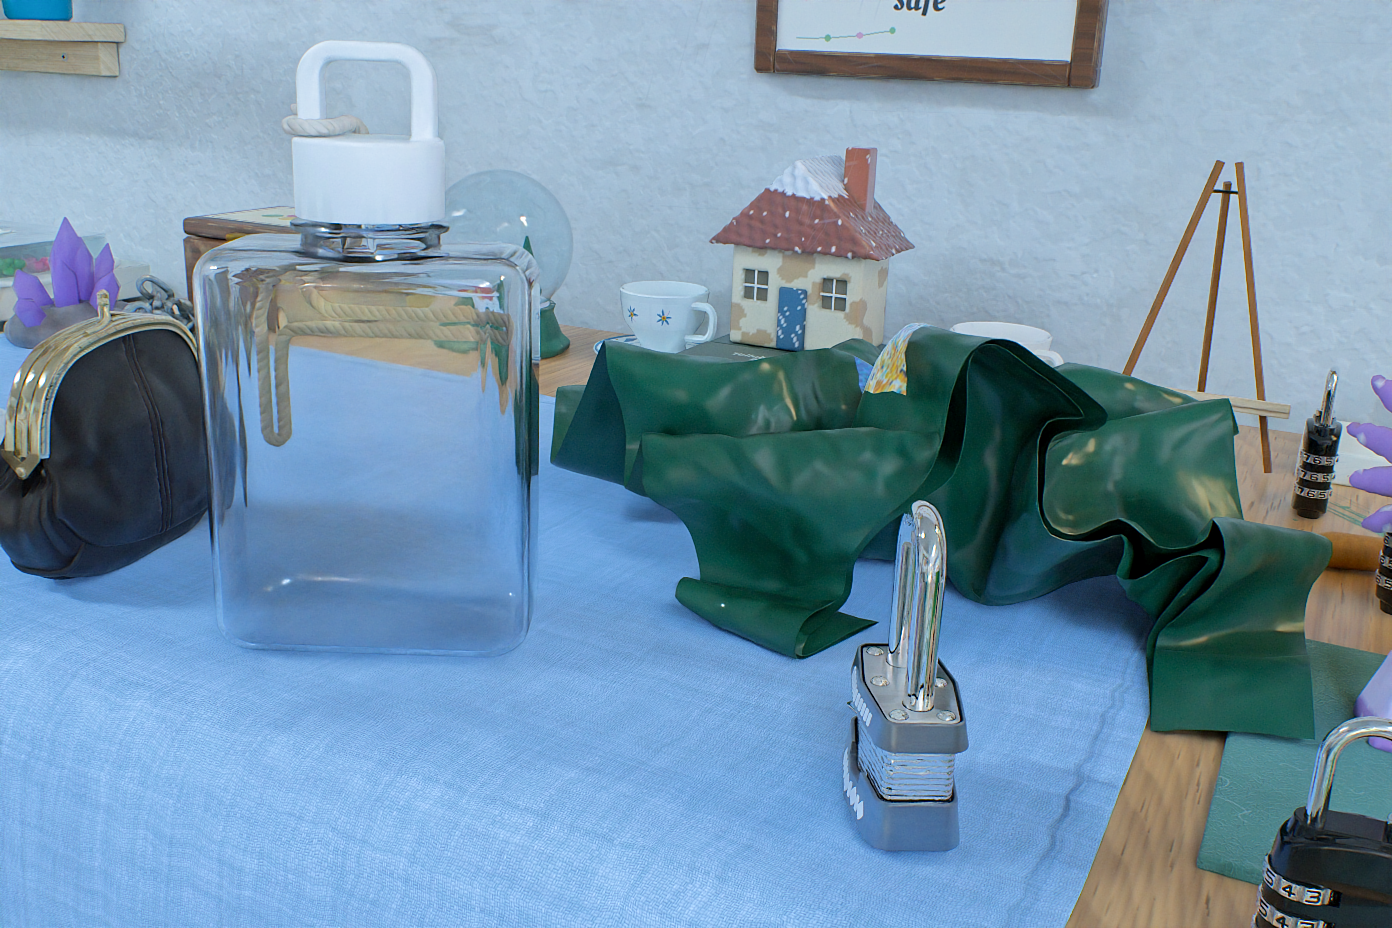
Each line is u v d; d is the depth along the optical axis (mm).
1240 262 696
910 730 296
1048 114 722
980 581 449
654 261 859
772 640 406
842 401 478
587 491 553
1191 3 675
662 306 755
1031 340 706
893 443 416
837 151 783
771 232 698
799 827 315
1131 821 329
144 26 1013
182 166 1032
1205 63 679
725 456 419
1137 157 706
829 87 775
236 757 344
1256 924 268
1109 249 725
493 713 362
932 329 426
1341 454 599
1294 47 659
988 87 733
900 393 439
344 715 355
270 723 352
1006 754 355
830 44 755
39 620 405
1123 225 719
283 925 330
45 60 1045
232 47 978
